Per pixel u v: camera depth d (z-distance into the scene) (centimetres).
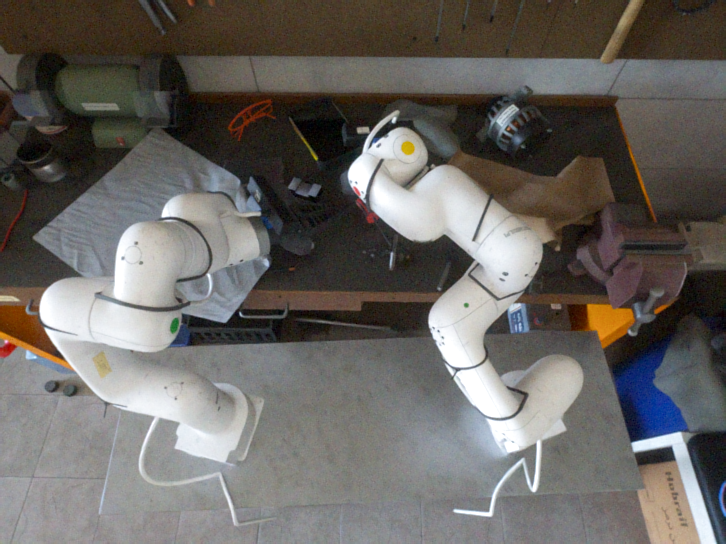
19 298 106.1
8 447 163.1
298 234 79.3
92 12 100.7
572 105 123.7
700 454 115.8
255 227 75.8
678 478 134.6
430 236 60.3
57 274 99.5
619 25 99.1
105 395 66.6
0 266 100.5
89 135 119.4
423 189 59.7
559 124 120.7
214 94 122.4
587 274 99.0
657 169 149.8
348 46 107.2
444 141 112.6
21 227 105.5
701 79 117.9
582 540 148.8
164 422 91.7
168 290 53.9
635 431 158.5
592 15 99.4
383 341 99.8
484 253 57.8
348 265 100.4
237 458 87.7
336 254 101.7
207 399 69.4
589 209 104.9
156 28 103.9
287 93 122.4
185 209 63.1
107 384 65.6
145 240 51.4
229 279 97.6
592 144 117.3
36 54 103.7
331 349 99.0
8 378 175.1
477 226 57.2
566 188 108.5
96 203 108.4
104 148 117.2
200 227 62.0
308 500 84.9
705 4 95.4
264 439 90.1
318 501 84.9
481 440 89.9
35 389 173.0
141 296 51.4
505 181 111.3
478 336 61.2
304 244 78.9
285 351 98.8
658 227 87.4
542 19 100.4
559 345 99.3
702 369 123.5
